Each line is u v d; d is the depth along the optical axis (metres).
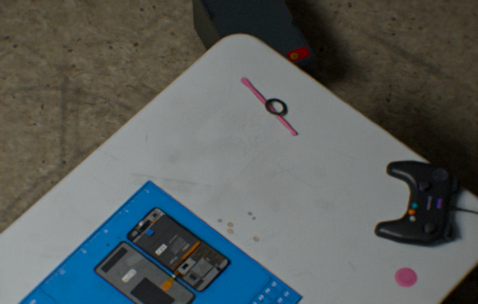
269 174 1.843
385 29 2.667
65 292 1.755
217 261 1.774
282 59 1.932
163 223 1.797
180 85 1.910
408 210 1.789
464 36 2.661
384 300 1.756
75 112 2.571
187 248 1.780
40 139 2.542
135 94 2.591
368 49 2.644
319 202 1.823
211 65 1.927
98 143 2.539
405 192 1.832
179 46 2.644
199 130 1.875
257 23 2.430
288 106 1.895
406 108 2.581
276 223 1.808
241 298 1.753
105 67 2.620
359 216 1.814
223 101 1.898
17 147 2.534
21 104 2.578
